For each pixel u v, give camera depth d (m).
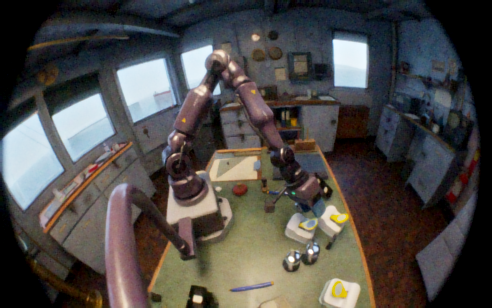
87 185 0.984
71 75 0.894
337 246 0.393
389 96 1.789
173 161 0.374
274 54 1.879
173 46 1.994
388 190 1.337
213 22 1.733
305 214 0.539
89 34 0.723
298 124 2.222
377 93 1.842
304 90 2.149
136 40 1.515
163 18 1.244
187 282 0.370
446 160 0.584
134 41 1.499
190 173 0.432
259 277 0.370
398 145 1.540
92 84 1.205
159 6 0.948
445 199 0.690
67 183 1.002
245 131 2.199
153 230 1.498
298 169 0.350
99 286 0.774
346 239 0.402
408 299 0.337
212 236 0.477
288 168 0.343
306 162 0.780
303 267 0.369
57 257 0.631
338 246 0.392
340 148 2.319
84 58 0.988
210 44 1.943
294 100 1.933
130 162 1.587
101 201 1.115
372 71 1.672
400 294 0.423
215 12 1.518
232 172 0.844
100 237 0.999
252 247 0.466
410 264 0.567
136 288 0.050
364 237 1.014
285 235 0.482
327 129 1.959
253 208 0.615
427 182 0.864
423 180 0.934
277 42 1.808
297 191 0.340
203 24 1.759
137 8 0.806
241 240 0.496
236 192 0.685
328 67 1.729
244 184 0.718
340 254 0.366
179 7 1.121
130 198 0.130
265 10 1.512
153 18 1.158
